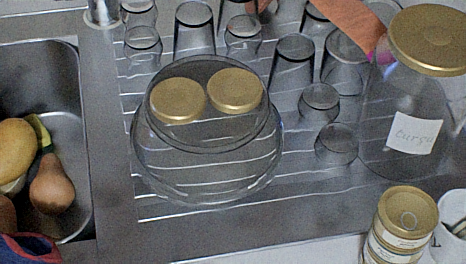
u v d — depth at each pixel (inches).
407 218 29.08
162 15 44.05
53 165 42.41
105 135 37.96
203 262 33.42
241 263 33.43
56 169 41.85
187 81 34.35
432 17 32.27
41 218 42.15
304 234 34.36
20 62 43.41
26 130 41.87
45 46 42.82
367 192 35.99
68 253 33.43
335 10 38.65
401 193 29.86
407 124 32.65
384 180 36.41
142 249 33.65
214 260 33.50
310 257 33.71
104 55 41.74
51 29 43.04
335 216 35.05
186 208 35.08
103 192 35.65
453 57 30.66
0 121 46.71
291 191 35.86
